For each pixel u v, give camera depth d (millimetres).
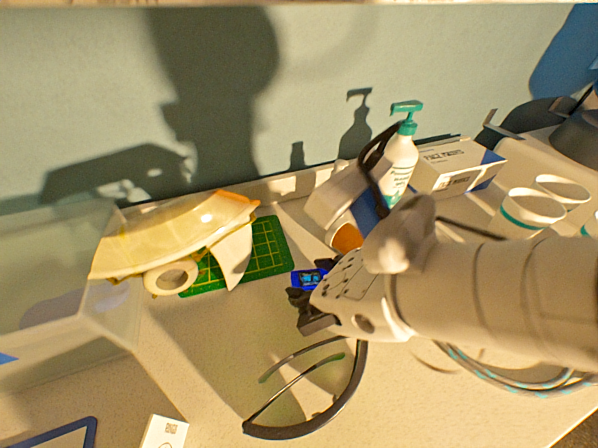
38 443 230
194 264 279
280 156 454
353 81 408
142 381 270
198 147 384
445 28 406
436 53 432
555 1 251
